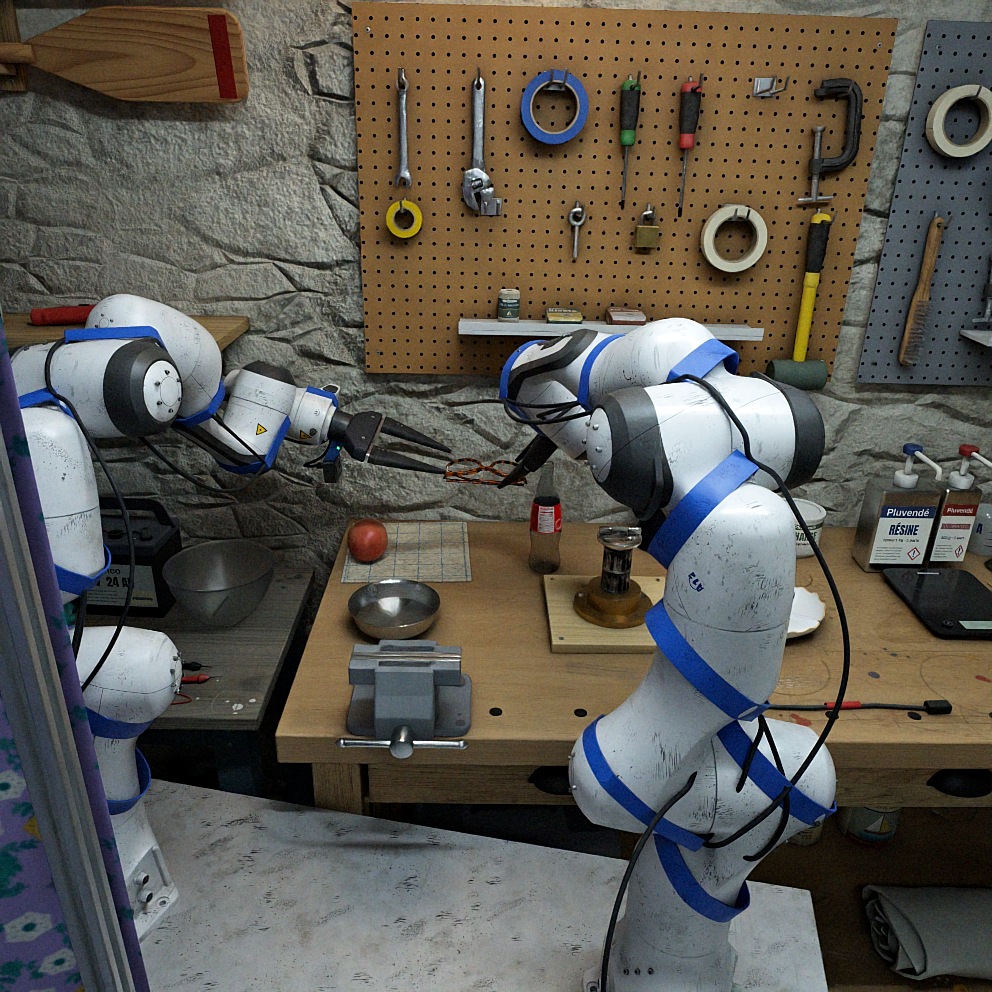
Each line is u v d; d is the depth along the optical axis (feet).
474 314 5.030
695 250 4.884
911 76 4.579
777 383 2.472
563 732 3.685
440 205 4.771
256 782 4.708
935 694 3.991
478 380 5.280
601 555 5.243
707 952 2.740
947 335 5.102
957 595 4.756
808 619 4.437
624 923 2.926
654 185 4.734
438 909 3.415
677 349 2.555
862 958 5.031
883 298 5.006
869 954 5.057
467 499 5.620
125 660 2.905
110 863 1.631
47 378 2.837
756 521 2.167
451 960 3.203
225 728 4.347
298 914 3.376
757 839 2.518
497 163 4.680
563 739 3.651
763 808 2.467
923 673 4.148
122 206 4.831
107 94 4.432
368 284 4.951
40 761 1.390
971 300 5.014
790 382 5.021
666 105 4.563
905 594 4.755
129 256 4.948
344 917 3.369
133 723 2.972
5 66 4.366
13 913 1.681
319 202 4.832
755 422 2.341
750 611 2.212
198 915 3.359
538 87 4.418
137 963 1.747
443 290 4.969
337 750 3.664
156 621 5.142
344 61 4.531
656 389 2.395
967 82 4.521
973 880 5.582
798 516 2.307
